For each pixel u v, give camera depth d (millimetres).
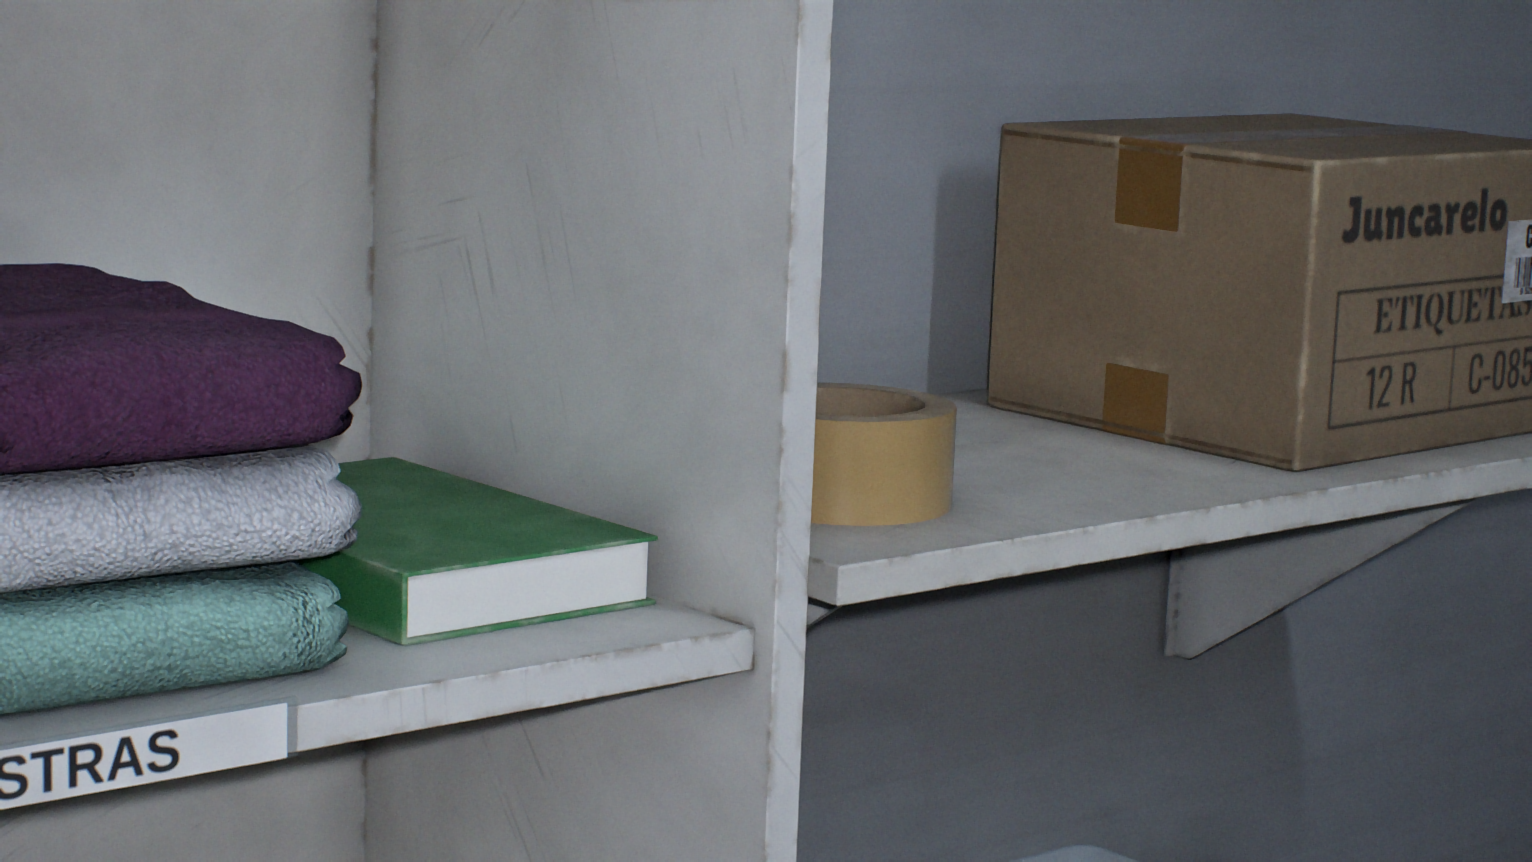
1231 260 1528
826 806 1709
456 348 1386
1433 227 1556
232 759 1076
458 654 1174
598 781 1330
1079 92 1747
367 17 1410
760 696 1236
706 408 1247
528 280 1337
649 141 1260
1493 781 2145
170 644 1081
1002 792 1804
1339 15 1890
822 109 1195
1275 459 1519
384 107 1415
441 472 1377
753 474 1227
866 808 1730
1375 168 1514
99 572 1064
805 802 1698
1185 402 1560
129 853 1401
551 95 1311
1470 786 2127
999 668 1784
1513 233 1607
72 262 1331
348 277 1427
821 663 1688
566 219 1311
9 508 1042
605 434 1302
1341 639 1999
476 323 1371
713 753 1264
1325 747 2007
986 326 1729
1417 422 1576
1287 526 1456
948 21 1669
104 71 1325
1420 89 1956
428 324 1402
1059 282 1619
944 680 1755
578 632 1216
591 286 1301
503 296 1353
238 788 1435
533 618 1227
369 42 1413
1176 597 1869
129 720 1065
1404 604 2038
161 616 1078
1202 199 1539
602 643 1200
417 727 1130
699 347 1247
